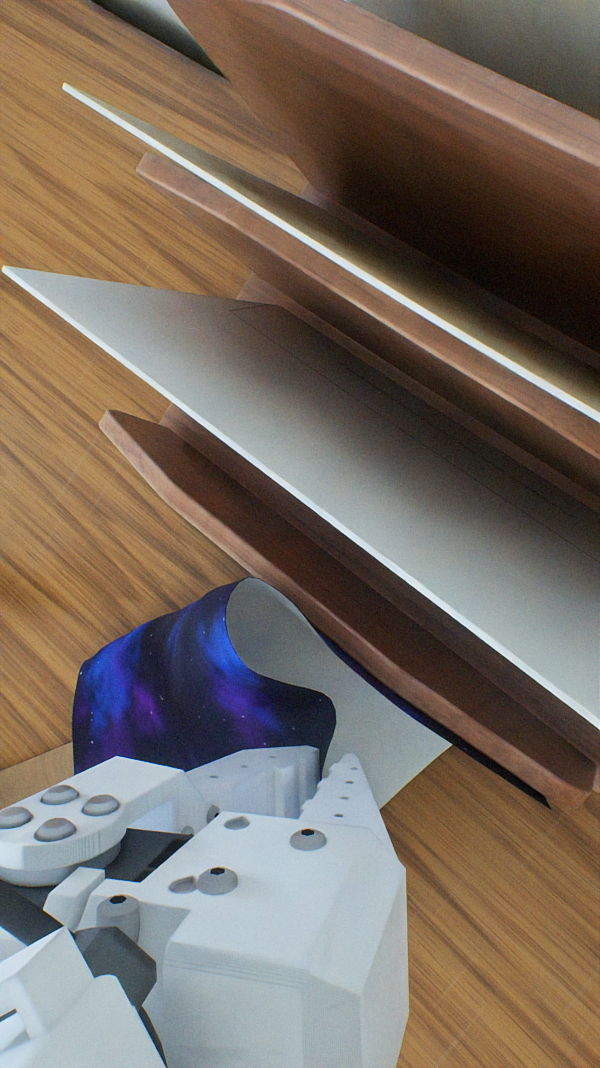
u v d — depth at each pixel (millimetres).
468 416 251
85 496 316
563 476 239
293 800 190
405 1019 134
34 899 126
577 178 134
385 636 212
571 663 142
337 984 103
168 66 314
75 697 299
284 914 112
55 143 333
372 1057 110
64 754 306
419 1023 253
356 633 198
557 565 181
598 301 190
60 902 120
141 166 204
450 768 254
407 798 258
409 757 258
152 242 312
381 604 244
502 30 174
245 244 194
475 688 222
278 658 274
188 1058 105
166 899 116
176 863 126
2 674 325
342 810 161
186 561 296
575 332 231
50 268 330
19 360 333
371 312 160
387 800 260
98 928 93
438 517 173
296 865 125
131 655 282
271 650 275
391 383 257
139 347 179
